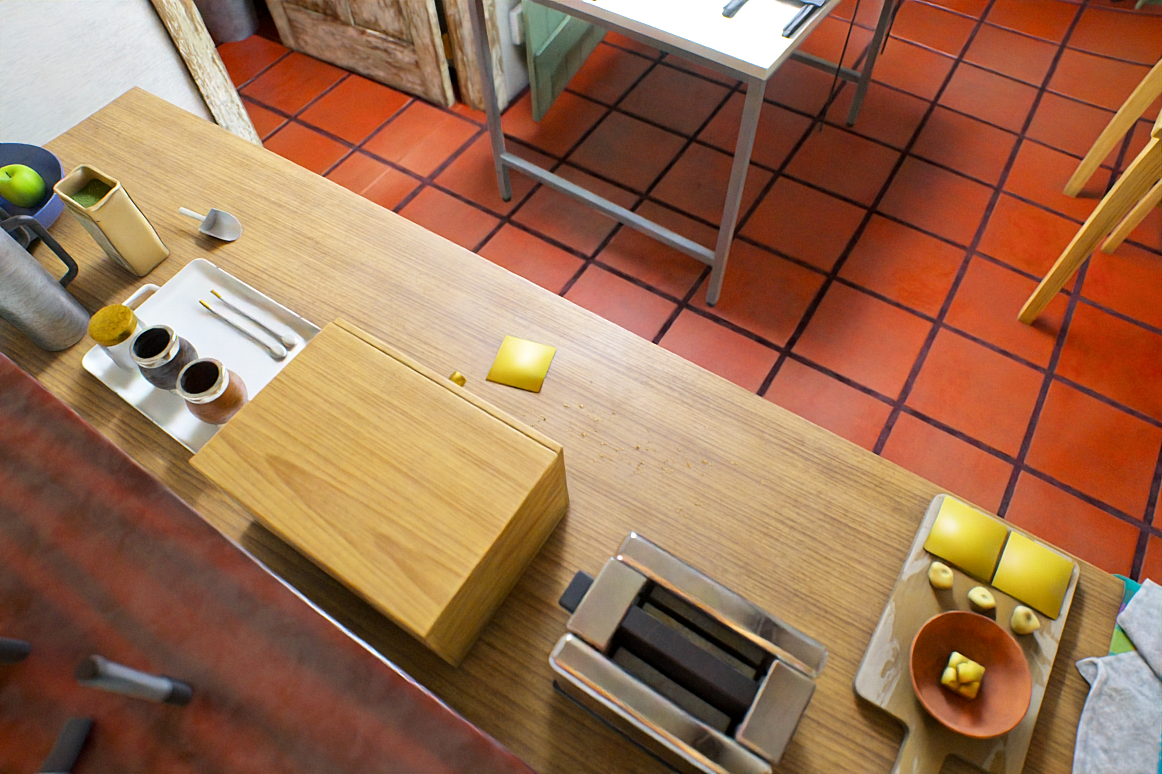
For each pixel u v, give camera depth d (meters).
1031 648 0.825
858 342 2.173
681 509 0.950
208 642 0.636
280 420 0.831
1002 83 2.842
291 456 0.806
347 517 0.765
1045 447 1.968
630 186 2.559
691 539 0.930
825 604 0.881
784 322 2.220
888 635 0.840
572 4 1.692
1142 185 1.684
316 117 2.811
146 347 1.026
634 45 3.011
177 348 1.002
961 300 2.250
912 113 2.742
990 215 2.450
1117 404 2.039
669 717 0.655
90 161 1.365
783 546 0.922
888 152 2.623
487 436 0.813
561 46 2.649
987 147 2.633
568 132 2.722
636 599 0.724
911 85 2.836
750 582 0.898
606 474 0.982
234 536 0.947
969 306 2.236
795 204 2.490
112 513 0.705
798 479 0.971
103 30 1.440
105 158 1.368
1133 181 1.688
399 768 0.579
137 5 1.472
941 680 0.790
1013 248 2.363
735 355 2.159
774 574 0.903
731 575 0.903
